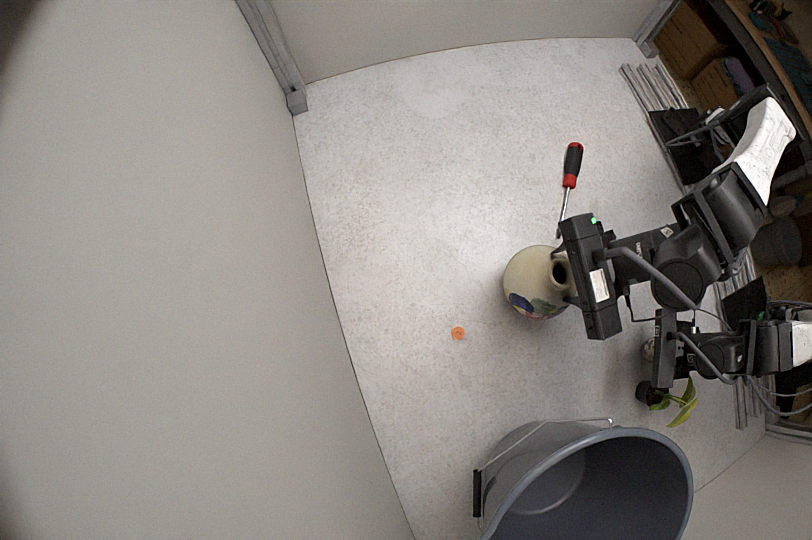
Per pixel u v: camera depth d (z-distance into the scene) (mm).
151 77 168
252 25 439
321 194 656
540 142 679
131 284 135
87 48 98
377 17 559
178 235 190
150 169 166
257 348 267
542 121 686
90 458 78
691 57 1475
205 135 253
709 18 1340
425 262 642
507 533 502
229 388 203
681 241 284
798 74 849
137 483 96
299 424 297
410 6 550
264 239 356
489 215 655
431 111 684
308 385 359
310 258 546
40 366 69
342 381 509
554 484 583
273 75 568
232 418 193
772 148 253
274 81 568
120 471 90
